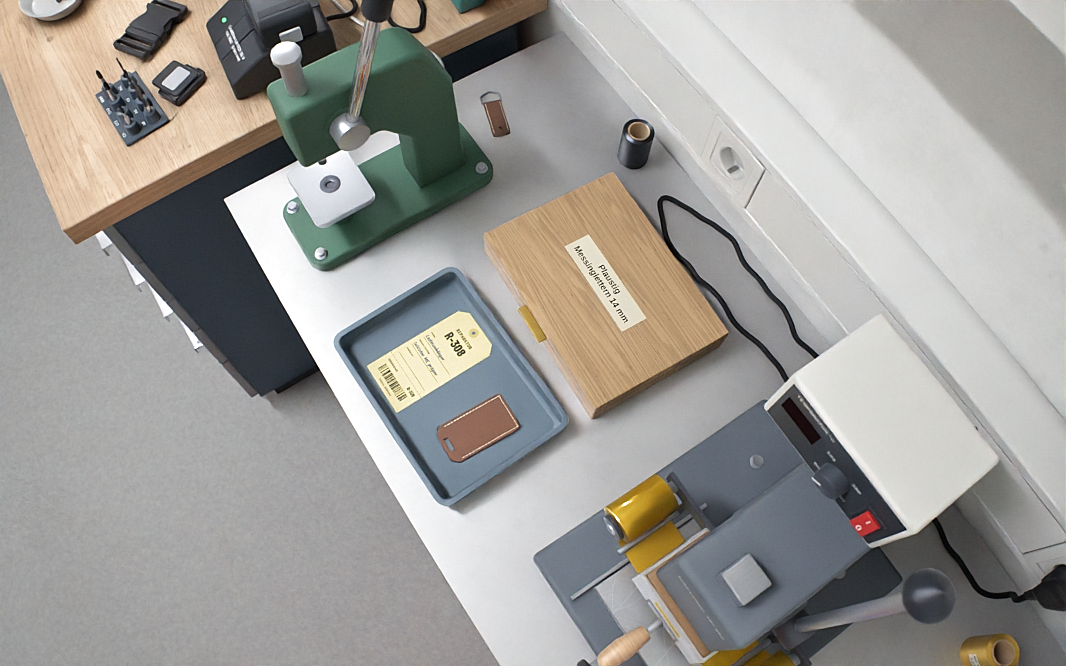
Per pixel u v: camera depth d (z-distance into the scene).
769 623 0.617
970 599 0.889
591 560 0.860
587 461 0.937
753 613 0.619
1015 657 0.808
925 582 0.456
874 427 0.597
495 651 0.851
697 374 0.984
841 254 0.781
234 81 1.021
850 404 0.603
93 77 1.064
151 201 1.028
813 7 0.729
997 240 0.680
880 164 0.764
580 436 0.948
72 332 1.863
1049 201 0.609
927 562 0.904
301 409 1.818
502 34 1.227
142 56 1.064
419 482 0.918
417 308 0.998
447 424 0.939
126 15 1.110
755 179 0.838
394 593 1.672
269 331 1.552
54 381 1.813
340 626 1.640
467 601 0.870
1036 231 0.636
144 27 1.083
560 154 1.100
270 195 1.056
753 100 0.831
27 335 1.855
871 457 0.588
